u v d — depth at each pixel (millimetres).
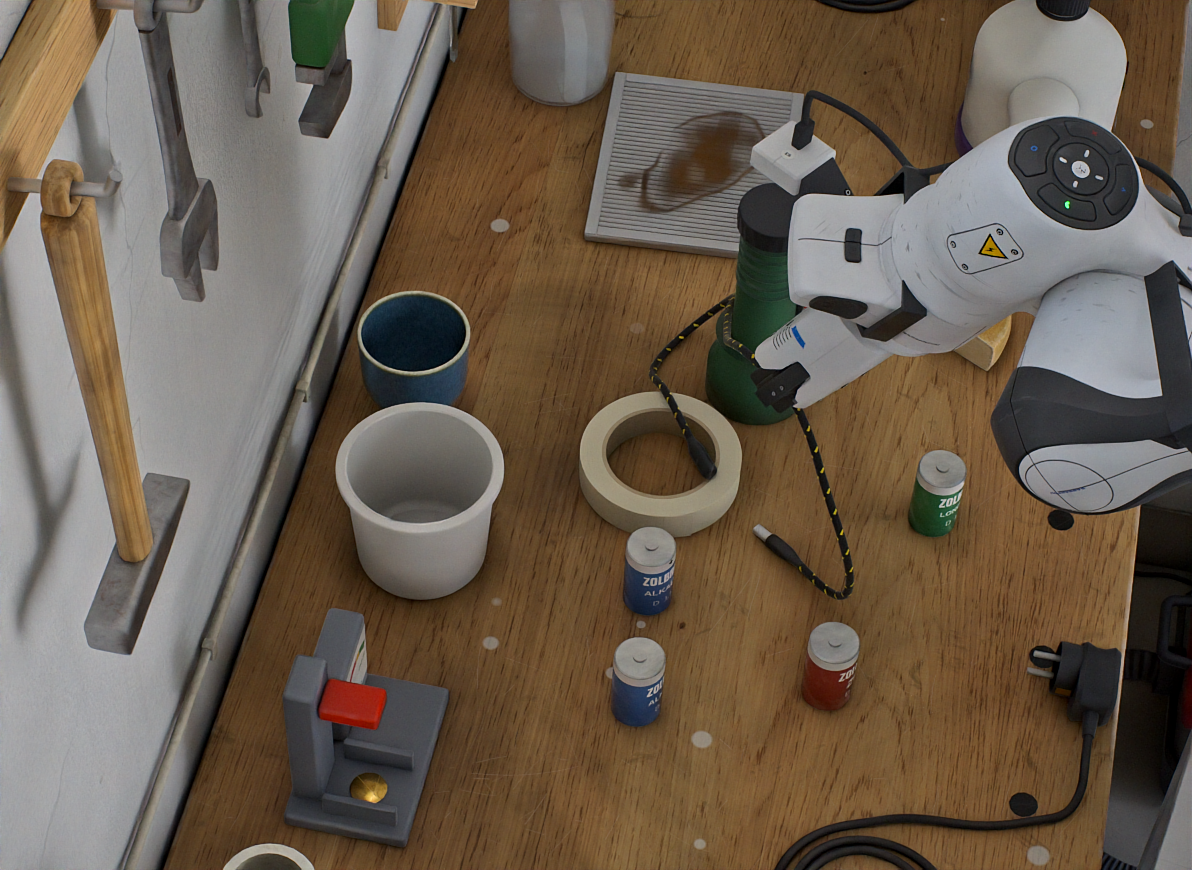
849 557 1775
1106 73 2024
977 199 1443
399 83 2015
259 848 1030
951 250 1471
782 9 2224
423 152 2105
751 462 1924
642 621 1834
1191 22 2375
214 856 1707
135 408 1464
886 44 2202
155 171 1417
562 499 1897
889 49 2198
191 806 1730
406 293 1899
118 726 1549
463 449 1829
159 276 1463
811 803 1749
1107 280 1467
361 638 1730
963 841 1734
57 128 1185
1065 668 1781
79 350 1196
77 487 1382
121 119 1339
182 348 1539
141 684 1584
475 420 1809
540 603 1840
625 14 2213
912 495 1876
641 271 2034
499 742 1769
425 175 2089
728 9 2221
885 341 1556
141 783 1626
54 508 1349
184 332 1537
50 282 1275
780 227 1808
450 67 2166
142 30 1204
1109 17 2234
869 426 1948
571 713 1786
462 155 2104
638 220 2055
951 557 1877
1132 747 2825
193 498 1628
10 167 1133
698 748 1772
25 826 1396
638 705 1759
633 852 1721
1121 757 2817
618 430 1913
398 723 1761
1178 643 2784
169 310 1496
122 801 1588
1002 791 1759
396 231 2051
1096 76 2020
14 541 1293
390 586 1823
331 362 1959
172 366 1524
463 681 1798
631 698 1754
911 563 1873
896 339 1557
